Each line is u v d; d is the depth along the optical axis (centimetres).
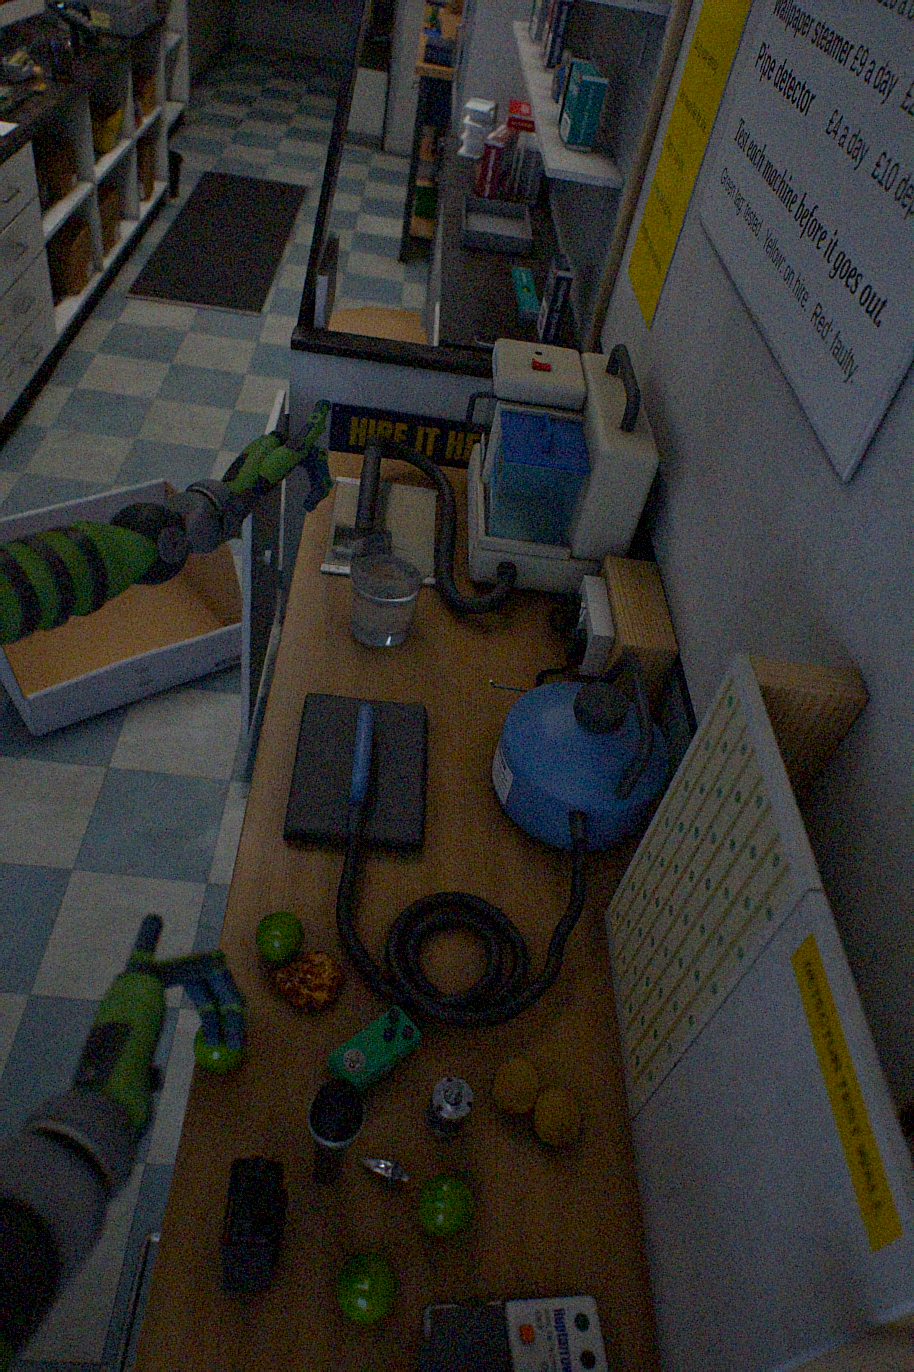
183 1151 93.0
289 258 473.6
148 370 372.4
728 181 138.7
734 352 131.9
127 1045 55.3
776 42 126.0
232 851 219.7
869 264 94.1
